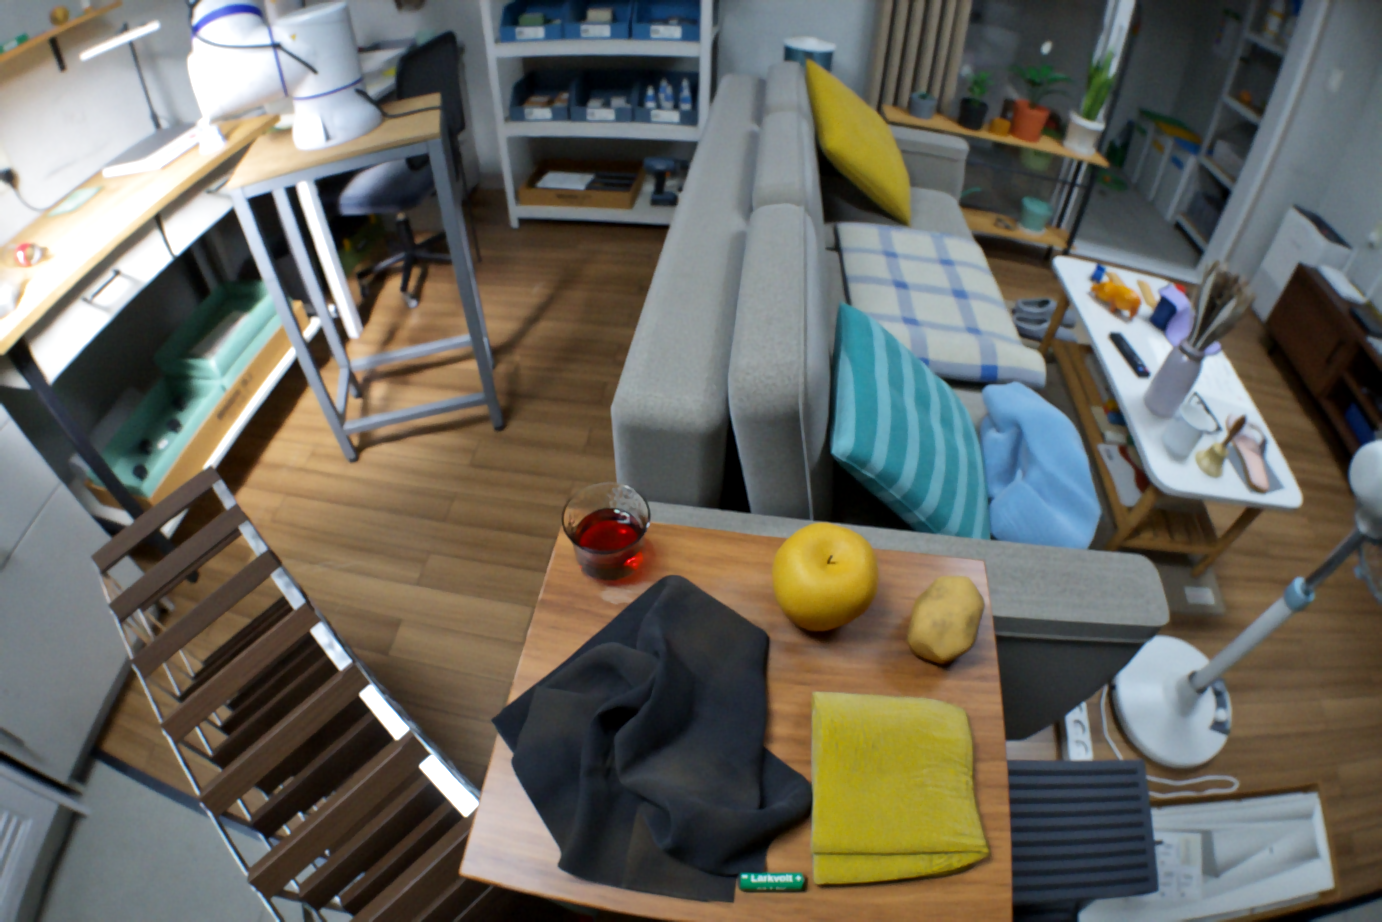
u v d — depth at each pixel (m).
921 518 0.906
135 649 1.296
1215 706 1.149
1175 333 1.487
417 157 1.820
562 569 0.636
